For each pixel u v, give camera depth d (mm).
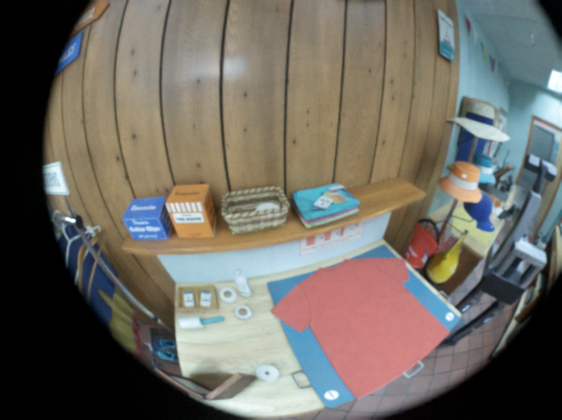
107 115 317
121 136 368
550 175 337
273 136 601
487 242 885
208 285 617
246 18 431
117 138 361
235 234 491
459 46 856
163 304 614
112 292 248
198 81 445
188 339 330
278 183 667
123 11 208
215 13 385
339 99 652
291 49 523
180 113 451
